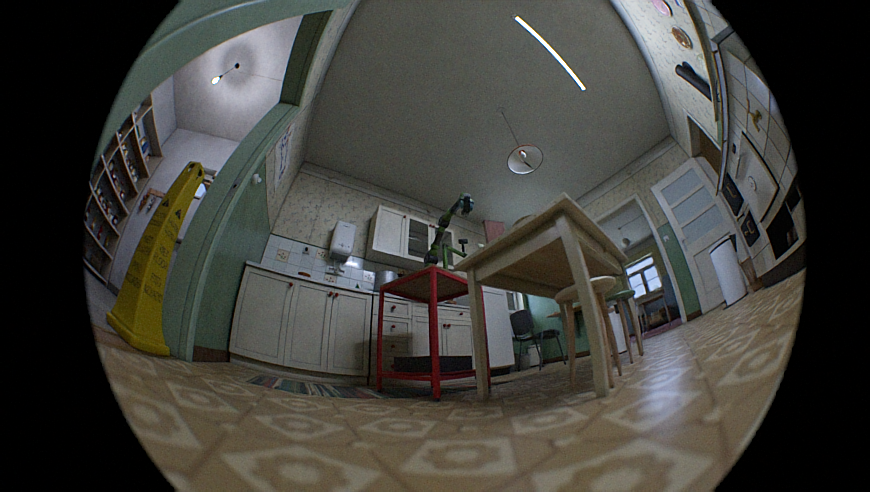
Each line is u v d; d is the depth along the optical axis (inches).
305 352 55.65
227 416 8.92
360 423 19.92
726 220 46.69
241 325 46.11
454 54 67.11
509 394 39.10
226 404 11.30
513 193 142.61
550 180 131.32
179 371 10.91
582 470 6.26
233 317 46.50
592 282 29.98
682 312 67.42
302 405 22.68
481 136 104.37
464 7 48.58
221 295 37.14
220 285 36.26
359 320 71.18
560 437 12.12
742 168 11.71
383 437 16.04
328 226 101.11
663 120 75.40
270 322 52.76
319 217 99.95
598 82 69.58
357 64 66.65
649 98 67.11
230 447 4.97
